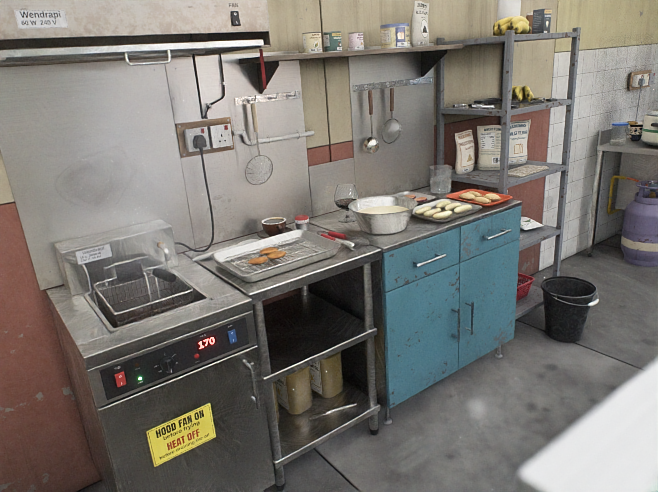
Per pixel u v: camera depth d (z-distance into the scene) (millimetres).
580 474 192
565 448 205
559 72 3342
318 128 2340
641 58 3931
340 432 2095
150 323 1508
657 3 3881
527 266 3657
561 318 2780
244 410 1701
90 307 1643
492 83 2977
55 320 1789
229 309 1577
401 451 2142
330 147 2407
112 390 1415
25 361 1833
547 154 3482
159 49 1435
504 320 2590
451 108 2698
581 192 3864
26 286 1779
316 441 2024
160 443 1542
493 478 1973
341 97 2375
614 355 2689
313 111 2303
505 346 2844
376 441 2209
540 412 2310
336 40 2117
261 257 1851
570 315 2751
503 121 2437
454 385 2543
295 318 2209
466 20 2736
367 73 2425
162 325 1490
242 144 2130
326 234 2156
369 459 2112
